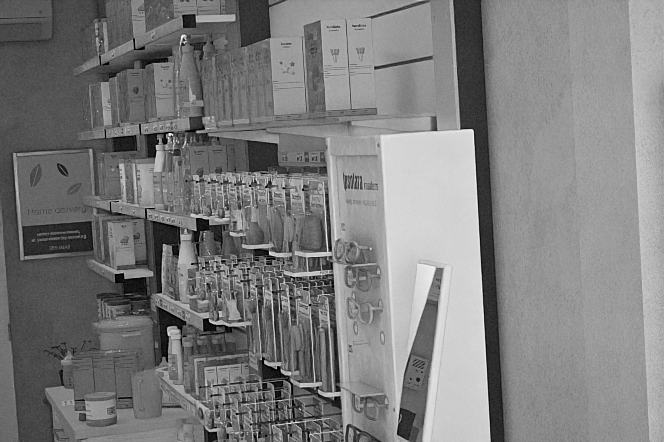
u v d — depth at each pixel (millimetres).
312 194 2810
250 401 3649
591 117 2288
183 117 4139
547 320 2502
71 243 7317
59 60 7269
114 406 4798
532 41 2473
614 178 2231
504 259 2659
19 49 7208
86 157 7321
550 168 2444
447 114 2702
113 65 5810
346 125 3394
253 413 3640
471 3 2663
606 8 2213
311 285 3097
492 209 2694
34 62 7232
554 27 2389
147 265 5878
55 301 7314
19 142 7227
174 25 4049
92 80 7322
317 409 3555
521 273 2591
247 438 3517
